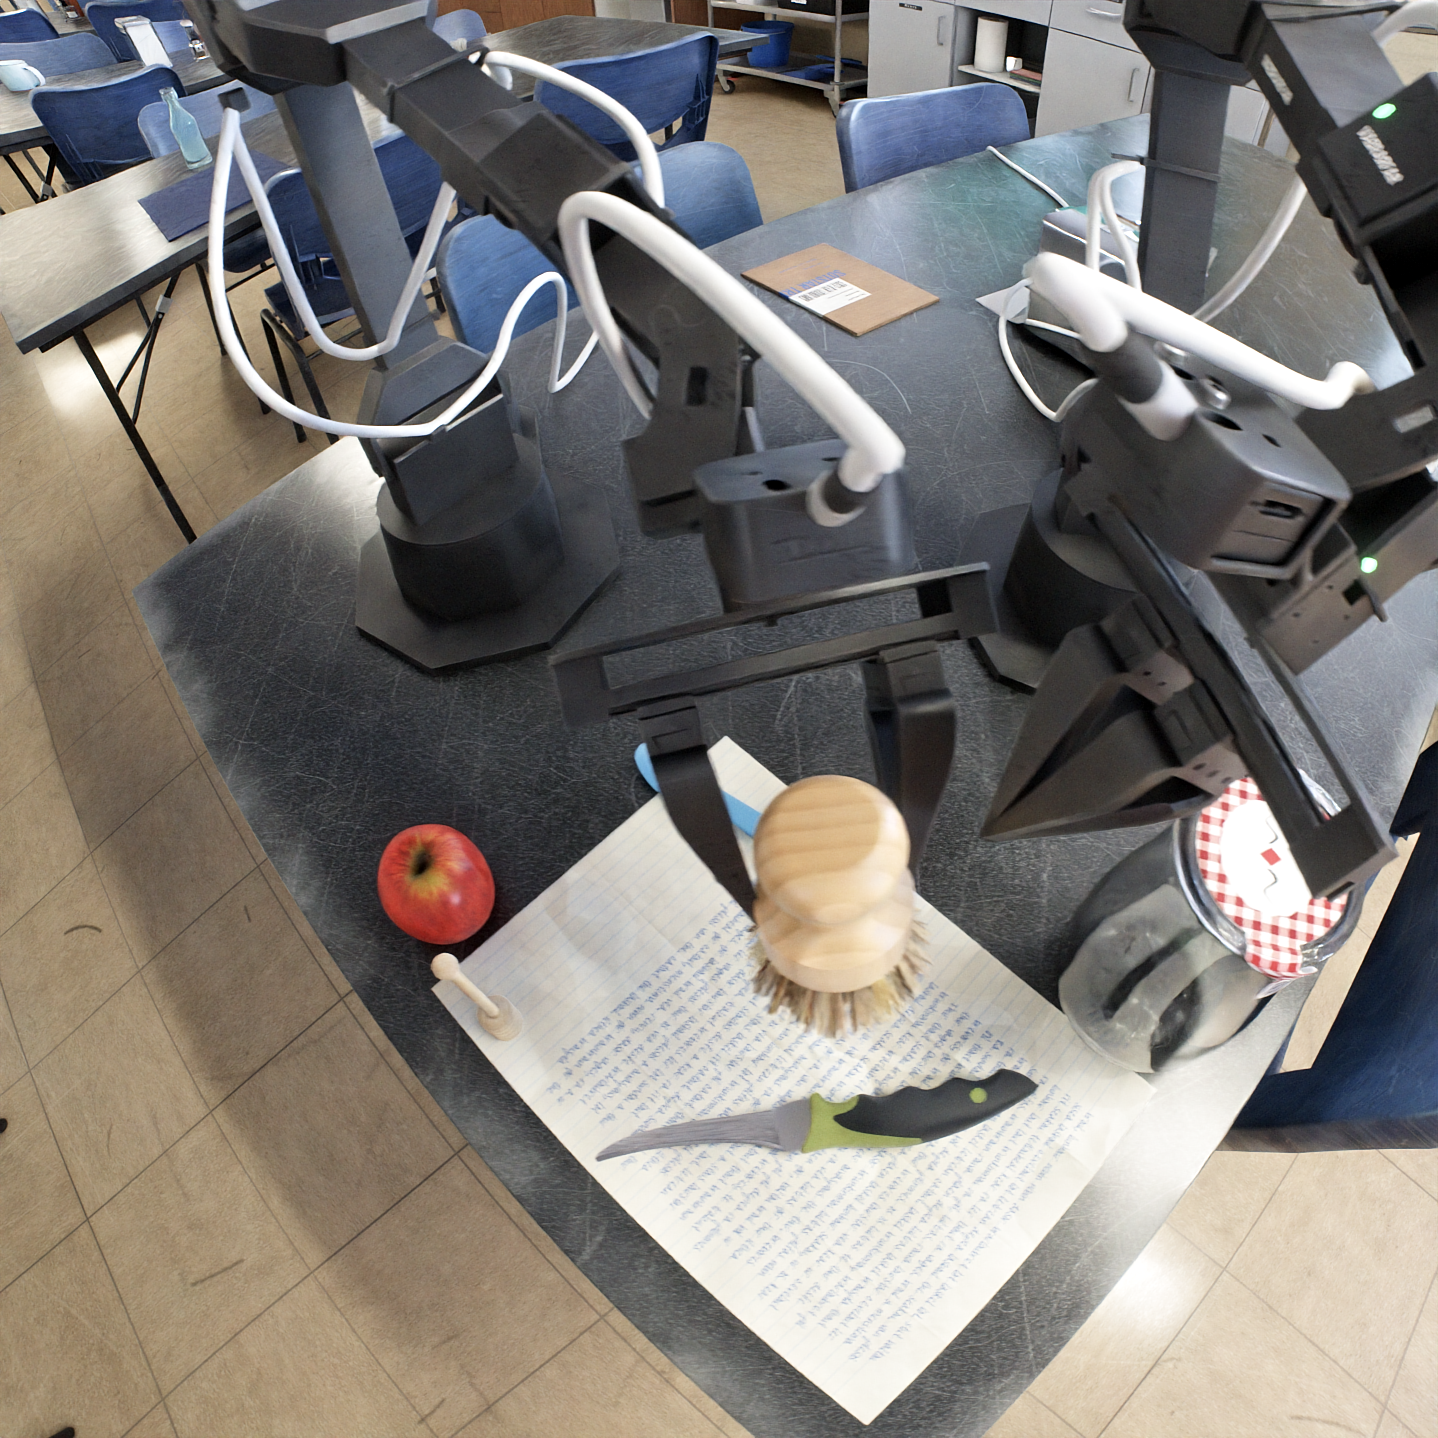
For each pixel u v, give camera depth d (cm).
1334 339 87.9
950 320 83.8
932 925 49.0
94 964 120.7
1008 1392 34.4
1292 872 31.4
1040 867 50.8
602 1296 97.5
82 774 142.4
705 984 47.4
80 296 109.6
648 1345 93.8
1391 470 17.7
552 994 47.2
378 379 49.0
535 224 25.7
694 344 27.2
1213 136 36.6
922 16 248.4
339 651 61.1
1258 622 19.6
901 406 75.2
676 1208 40.7
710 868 29.5
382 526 56.7
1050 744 25.6
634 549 65.7
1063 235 70.4
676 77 150.6
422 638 60.3
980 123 122.4
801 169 279.1
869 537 20.0
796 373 15.2
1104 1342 90.8
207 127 171.0
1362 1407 82.4
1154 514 15.0
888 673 29.4
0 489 201.5
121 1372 86.8
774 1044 45.5
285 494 71.8
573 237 22.2
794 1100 42.9
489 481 58.5
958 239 95.4
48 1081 108.6
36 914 125.4
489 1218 103.0
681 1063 45.0
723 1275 38.7
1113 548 25.5
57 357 248.4
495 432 56.4
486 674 59.5
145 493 190.4
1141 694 27.2
